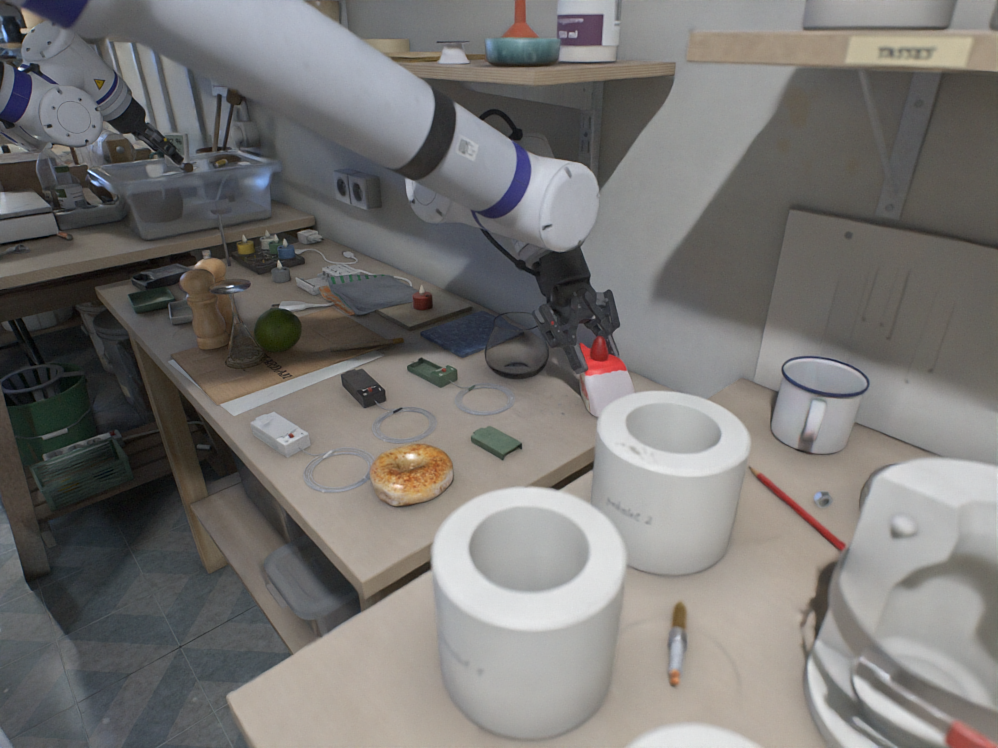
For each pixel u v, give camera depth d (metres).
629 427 0.566
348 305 1.205
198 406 0.924
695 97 0.773
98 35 0.409
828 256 0.705
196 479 1.559
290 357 1.027
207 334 1.038
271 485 0.754
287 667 0.463
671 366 0.938
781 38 0.443
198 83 1.989
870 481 0.633
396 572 0.641
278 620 1.256
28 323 2.727
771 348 0.794
